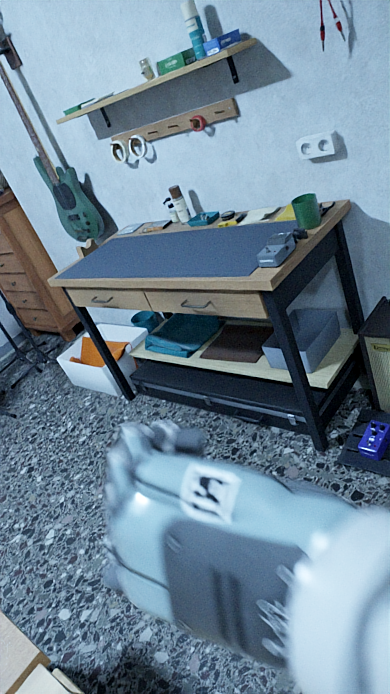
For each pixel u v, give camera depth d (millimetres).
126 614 1502
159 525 126
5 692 596
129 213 2441
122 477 155
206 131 1867
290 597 104
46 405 2782
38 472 2277
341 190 1685
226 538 115
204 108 1789
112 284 1862
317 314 1983
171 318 2521
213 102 1772
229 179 1943
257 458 1857
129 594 140
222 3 1535
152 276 1712
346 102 1495
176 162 2053
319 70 1485
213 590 115
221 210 2068
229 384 2099
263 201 1910
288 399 1879
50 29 2016
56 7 1929
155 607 133
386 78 1389
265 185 1859
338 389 1901
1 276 3420
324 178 1695
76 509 1976
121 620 1491
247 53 1585
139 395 2521
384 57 1360
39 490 2163
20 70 2276
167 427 169
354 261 1830
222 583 113
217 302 1590
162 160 2093
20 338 3725
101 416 2484
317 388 1872
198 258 1698
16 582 1766
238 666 1262
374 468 1597
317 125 1594
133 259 1949
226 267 1541
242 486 120
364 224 1712
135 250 2045
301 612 95
